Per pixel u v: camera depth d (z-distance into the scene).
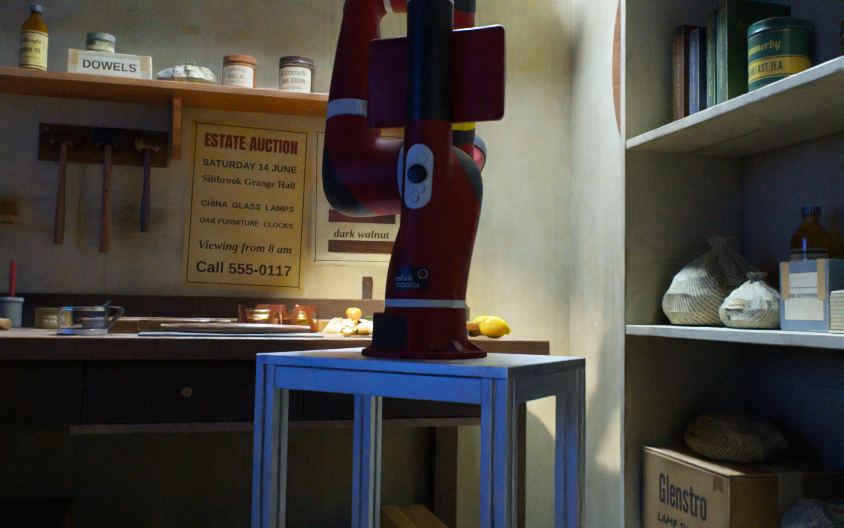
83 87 2.145
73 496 2.206
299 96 2.227
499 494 1.133
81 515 2.208
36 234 2.221
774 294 1.382
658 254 1.723
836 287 1.237
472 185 1.414
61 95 2.231
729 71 1.510
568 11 2.678
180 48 2.349
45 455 2.194
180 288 2.310
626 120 1.722
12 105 2.224
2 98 2.219
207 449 2.303
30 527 1.798
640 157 1.725
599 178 2.446
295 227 2.400
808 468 1.452
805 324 1.284
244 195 2.367
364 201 1.490
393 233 2.476
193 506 2.284
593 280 2.461
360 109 1.534
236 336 1.739
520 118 2.611
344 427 1.797
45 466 2.192
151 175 2.307
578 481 1.376
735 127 1.495
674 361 1.718
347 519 2.393
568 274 2.622
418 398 1.208
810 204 1.585
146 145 2.263
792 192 1.635
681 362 1.722
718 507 1.405
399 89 1.458
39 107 2.242
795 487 1.405
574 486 1.374
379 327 1.367
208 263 2.330
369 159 1.477
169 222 2.313
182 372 1.715
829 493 1.421
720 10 1.532
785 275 1.337
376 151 1.481
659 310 1.716
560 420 1.393
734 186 1.781
